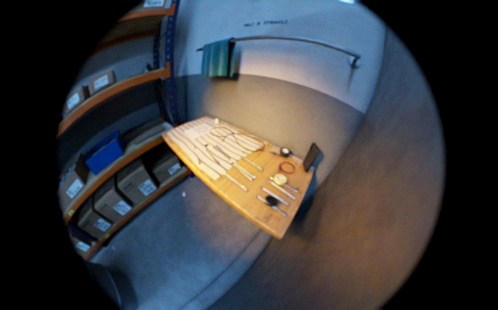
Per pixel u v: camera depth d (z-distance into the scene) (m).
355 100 0.313
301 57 0.348
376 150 0.179
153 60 0.637
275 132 0.674
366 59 0.170
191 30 0.485
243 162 0.584
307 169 0.560
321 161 0.577
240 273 0.778
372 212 0.118
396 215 0.060
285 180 0.493
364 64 0.191
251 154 0.636
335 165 0.520
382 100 0.165
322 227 0.288
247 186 0.482
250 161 0.595
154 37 0.418
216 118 0.935
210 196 1.377
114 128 0.679
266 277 0.346
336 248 0.156
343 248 0.136
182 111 1.276
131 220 0.855
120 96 0.577
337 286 0.074
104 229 0.436
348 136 0.415
